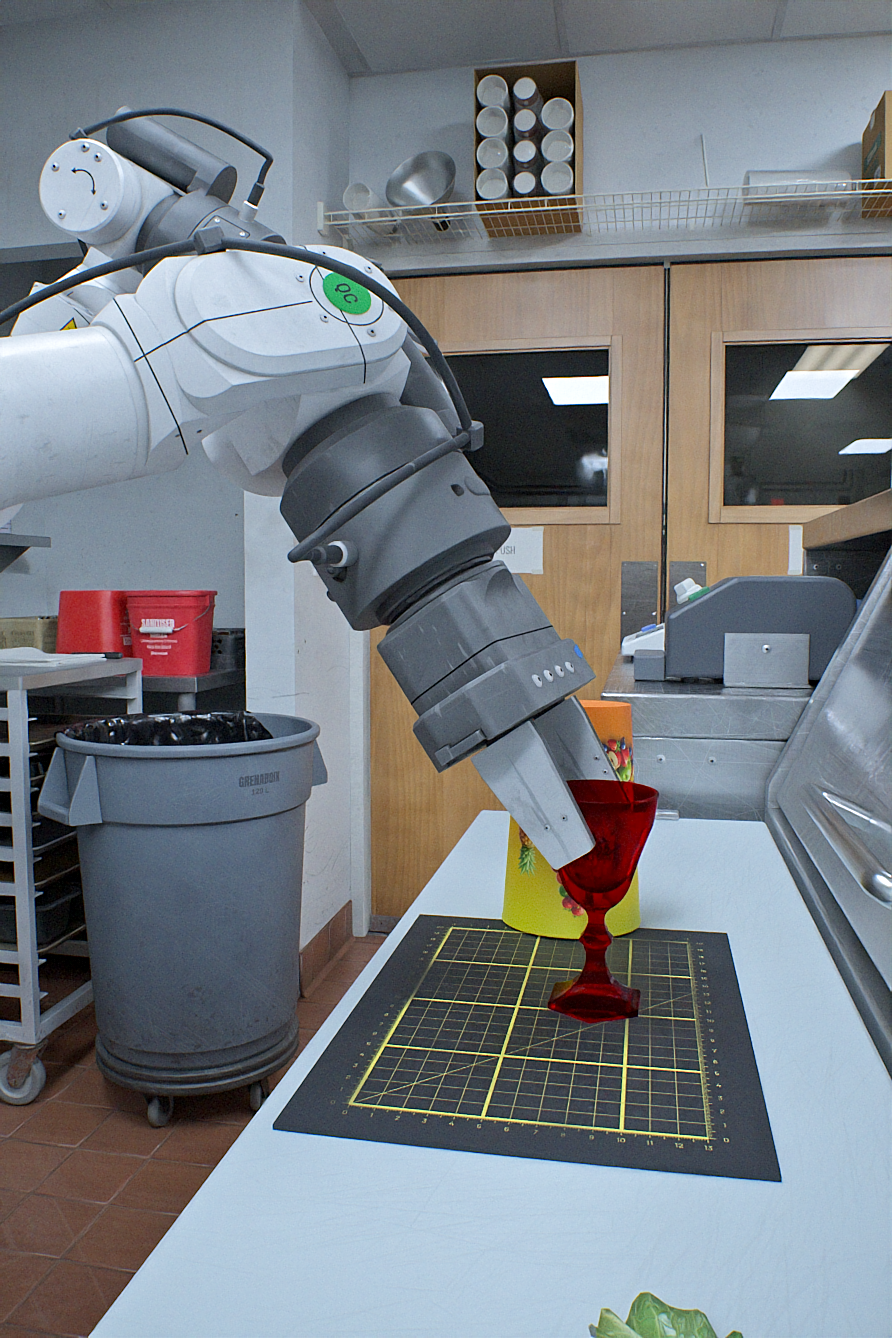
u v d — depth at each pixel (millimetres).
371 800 3279
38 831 2376
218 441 500
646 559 3049
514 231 2972
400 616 447
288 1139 350
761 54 2850
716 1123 356
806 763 804
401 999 467
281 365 408
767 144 2868
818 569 1456
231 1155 339
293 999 2216
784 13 2691
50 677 2168
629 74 2925
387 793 3262
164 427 406
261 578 2716
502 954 525
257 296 414
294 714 2728
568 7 2690
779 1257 285
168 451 420
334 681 3069
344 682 3171
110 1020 2072
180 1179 1909
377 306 445
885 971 458
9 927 2231
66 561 3623
